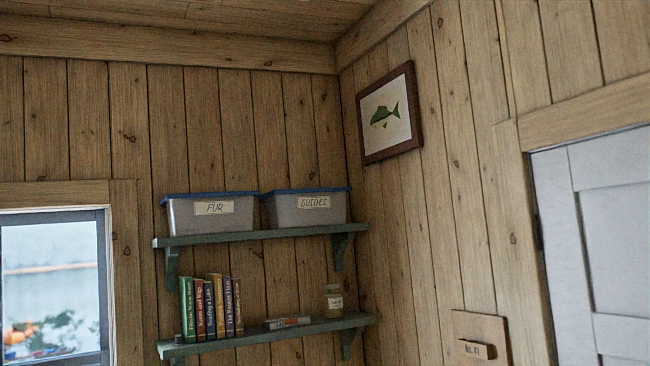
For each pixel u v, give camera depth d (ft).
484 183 4.610
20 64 5.666
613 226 3.505
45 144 5.653
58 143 5.707
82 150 5.797
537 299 4.008
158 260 5.960
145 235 5.941
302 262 6.683
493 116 4.478
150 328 5.819
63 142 5.729
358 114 6.634
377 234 6.426
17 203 5.406
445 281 5.181
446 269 5.160
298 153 6.885
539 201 4.043
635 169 3.311
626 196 3.411
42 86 5.724
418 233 5.595
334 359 6.673
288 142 6.848
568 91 3.758
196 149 6.329
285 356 6.410
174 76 6.349
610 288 3.540
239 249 6.368
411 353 5.799
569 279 3.807
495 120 4.457
